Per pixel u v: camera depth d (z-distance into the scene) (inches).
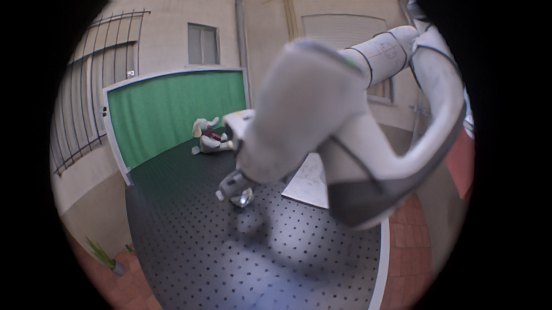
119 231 23.07
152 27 21.39
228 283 6.70
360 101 4.07
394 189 2.74
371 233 8.38
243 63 63.97
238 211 13.98
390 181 2.94
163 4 18.07
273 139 4.74
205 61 51.52
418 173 2.26
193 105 39.97
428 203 20.83
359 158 3.98
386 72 6.94
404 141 40.58
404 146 41.25
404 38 3.34
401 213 29.64
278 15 48.28
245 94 58.94
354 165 4.05
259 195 16.15
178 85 33.37
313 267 7.42
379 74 7.31
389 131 45.03
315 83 2.94
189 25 35.33
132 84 20.53
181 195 16.49
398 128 41.13
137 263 20.36
